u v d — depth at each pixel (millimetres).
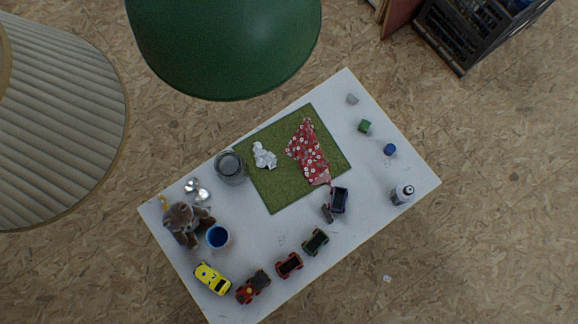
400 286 1951
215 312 1392
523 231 2015
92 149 496
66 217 2024
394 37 2264
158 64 563
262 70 547
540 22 2289
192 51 509
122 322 1910
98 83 510
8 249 1987
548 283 1956
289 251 1441
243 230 1457
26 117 417
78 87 476
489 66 2224
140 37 543
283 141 1532
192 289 1409
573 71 2219
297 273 1423
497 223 2023
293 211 1474
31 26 462
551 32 2275
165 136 2125
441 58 2229
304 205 1479
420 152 2109
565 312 1926
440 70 2218
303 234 1455
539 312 1925
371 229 1460
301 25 539
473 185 2068
